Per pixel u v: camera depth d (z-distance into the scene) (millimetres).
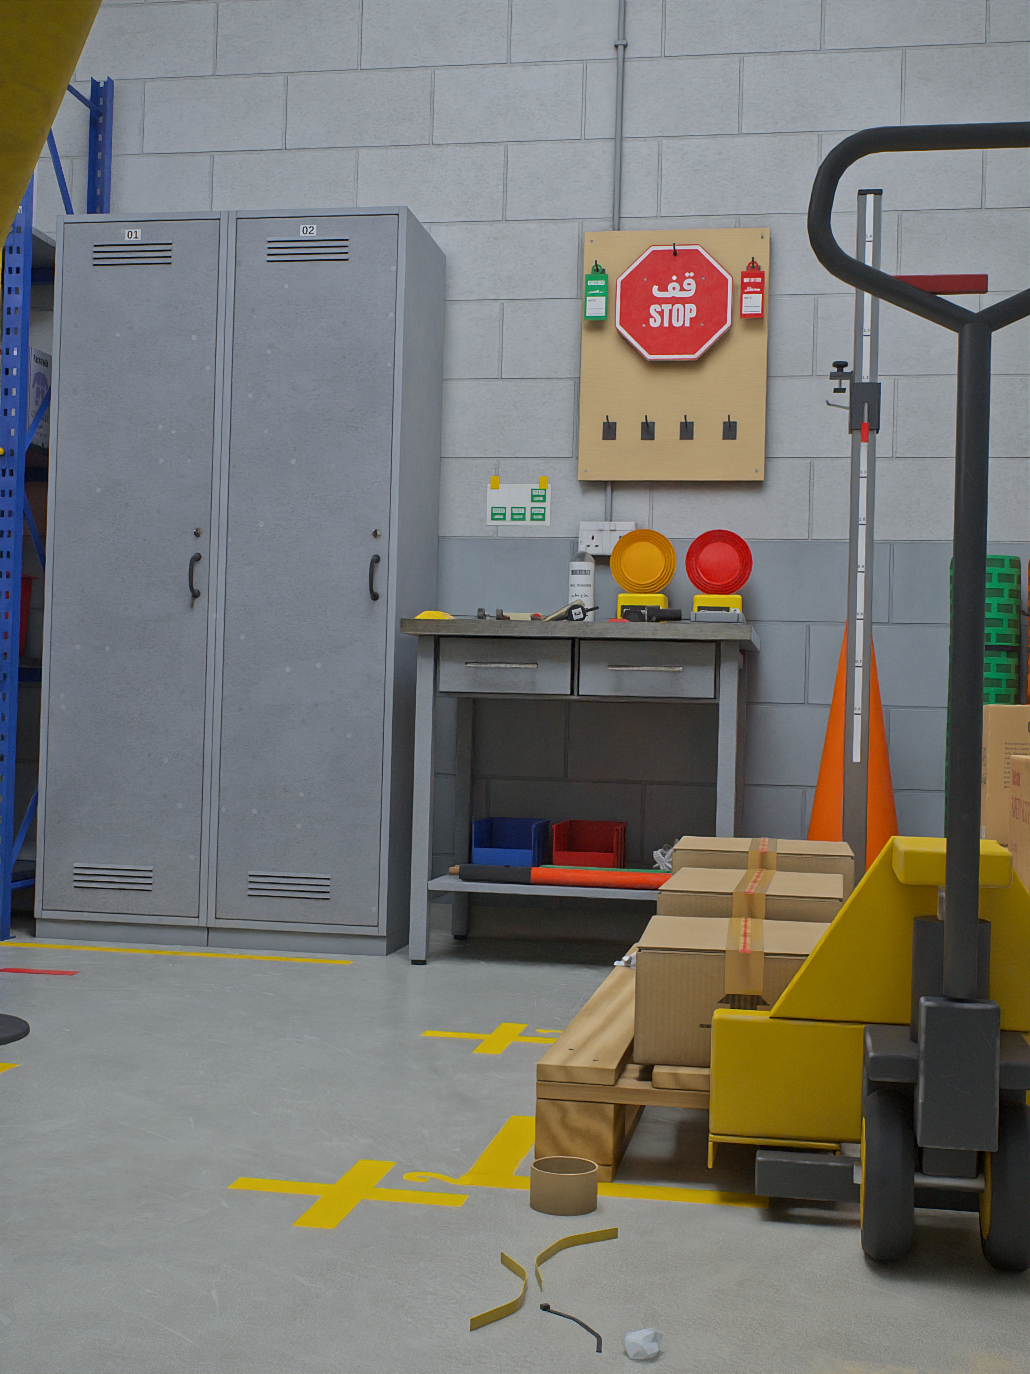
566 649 3794
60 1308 1594
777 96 4277
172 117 4563
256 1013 3171
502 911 4355
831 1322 1614
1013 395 4160
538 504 4363
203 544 4049
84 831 4087
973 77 4193
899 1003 1956
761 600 4258
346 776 3975
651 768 4298
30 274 4114
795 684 4239
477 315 4402
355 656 3977
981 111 4188
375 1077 2643
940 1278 1751
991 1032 1692
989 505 4165
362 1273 1717
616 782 4313
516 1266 1727
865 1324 1611
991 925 1940
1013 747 2812
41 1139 2211
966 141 1724
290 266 4025
